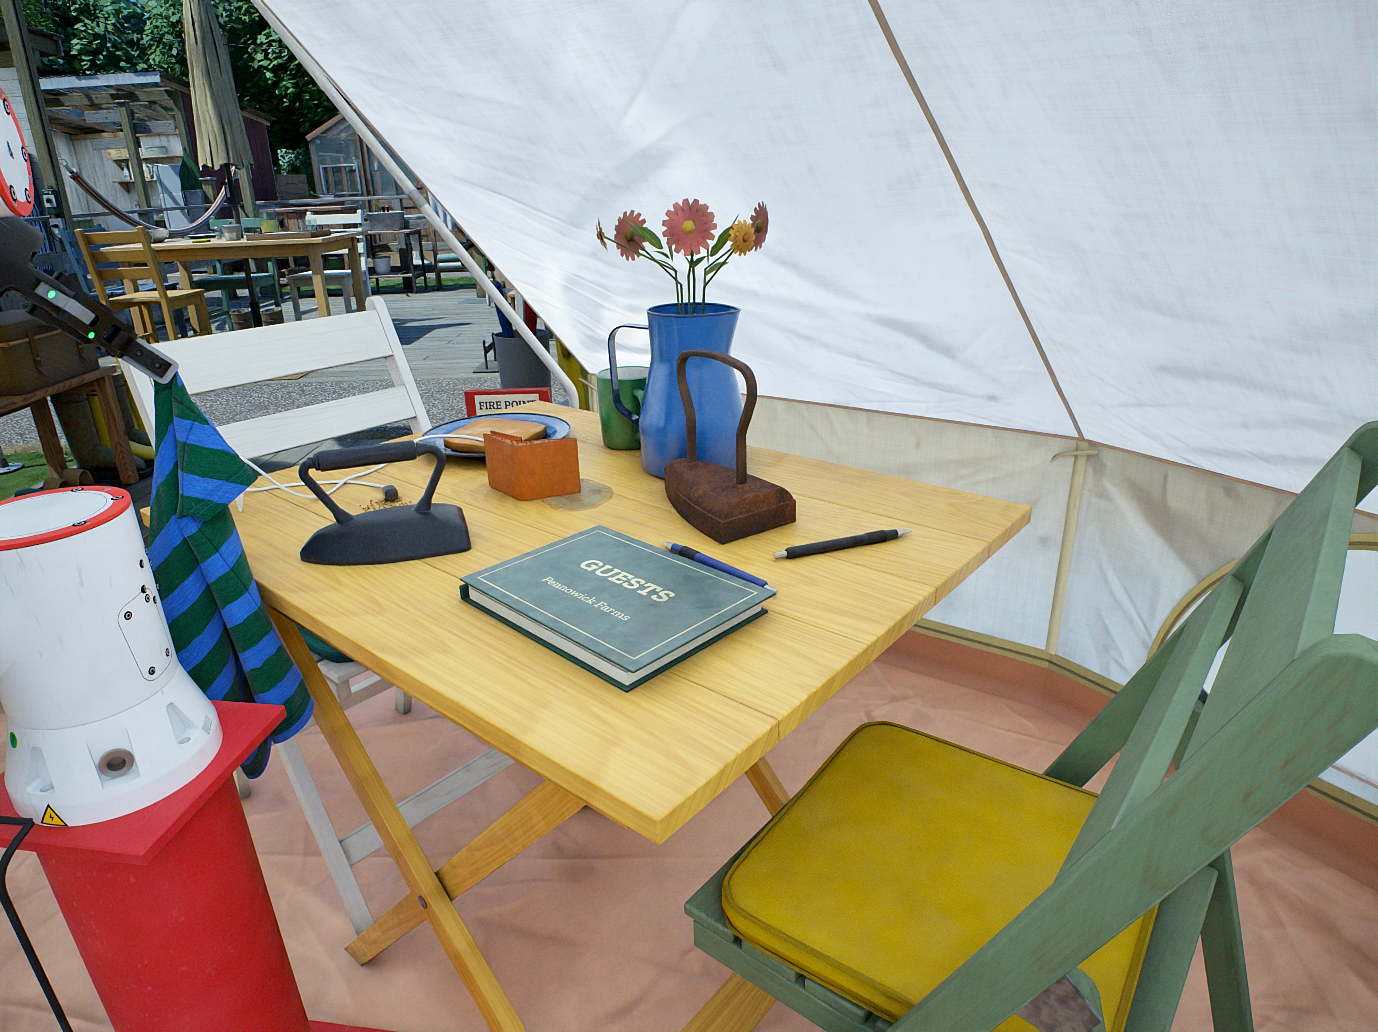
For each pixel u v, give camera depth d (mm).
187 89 10838
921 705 1748
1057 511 1606
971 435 1651
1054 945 440
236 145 5474
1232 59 622
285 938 1230
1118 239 914
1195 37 625
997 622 1751
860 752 860
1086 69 721
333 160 43517
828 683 600
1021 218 999
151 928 632
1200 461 1338
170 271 7371
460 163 1354
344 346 1342
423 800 1307
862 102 937
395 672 631
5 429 4031
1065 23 689
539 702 578
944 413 1637
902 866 713
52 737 573
